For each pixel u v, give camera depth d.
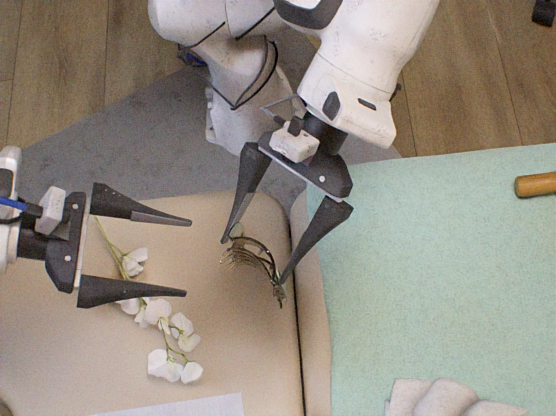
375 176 1.469
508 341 1.310
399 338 1.330
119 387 1.343
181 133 1.806
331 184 0.984
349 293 1.373
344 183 0.986
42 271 1.454
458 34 2.397
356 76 0.940
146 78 2.434
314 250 1.422
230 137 1.740
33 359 1.380
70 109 2.411
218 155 1.771
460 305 1.345
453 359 1.306
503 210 1.415
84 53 2.503
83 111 2.403
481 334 1.320
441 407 1.214
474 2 2.446
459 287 1.360
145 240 1.462
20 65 2.508
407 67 2.360
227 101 1.637
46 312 1.417
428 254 1.392
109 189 1.041
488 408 1.233
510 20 2.403
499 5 2.432
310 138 0.956
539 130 2.223
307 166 0.991
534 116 2.245
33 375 1.367
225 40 1.526
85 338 1.388
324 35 0.969
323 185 0.987
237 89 1.612
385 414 1.258
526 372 1.284
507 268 1.366
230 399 1.316
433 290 1.362
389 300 1.362
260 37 1.601
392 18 0.922
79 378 1.357
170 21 1.477
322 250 1.414
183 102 1.843
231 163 1.758
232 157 1.765
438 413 1.205
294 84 1.836
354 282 1.381
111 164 1.787
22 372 1.371
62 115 2.404
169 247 1.451
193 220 1.471
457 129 2.250
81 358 1.373
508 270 1.365
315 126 0.980
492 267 1.370
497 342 1.311
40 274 1.452
